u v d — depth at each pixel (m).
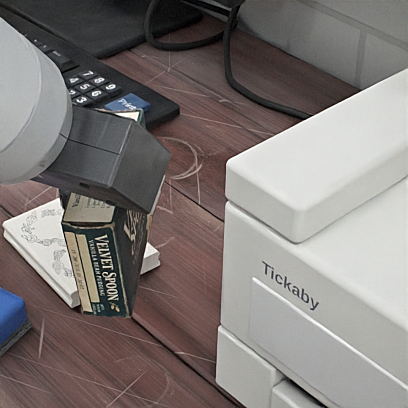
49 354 0.681
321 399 0.563
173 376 0.666
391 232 0.534
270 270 0.548
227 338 0.618
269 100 0.960
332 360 0.535
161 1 1.138
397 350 0.489
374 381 0.513
